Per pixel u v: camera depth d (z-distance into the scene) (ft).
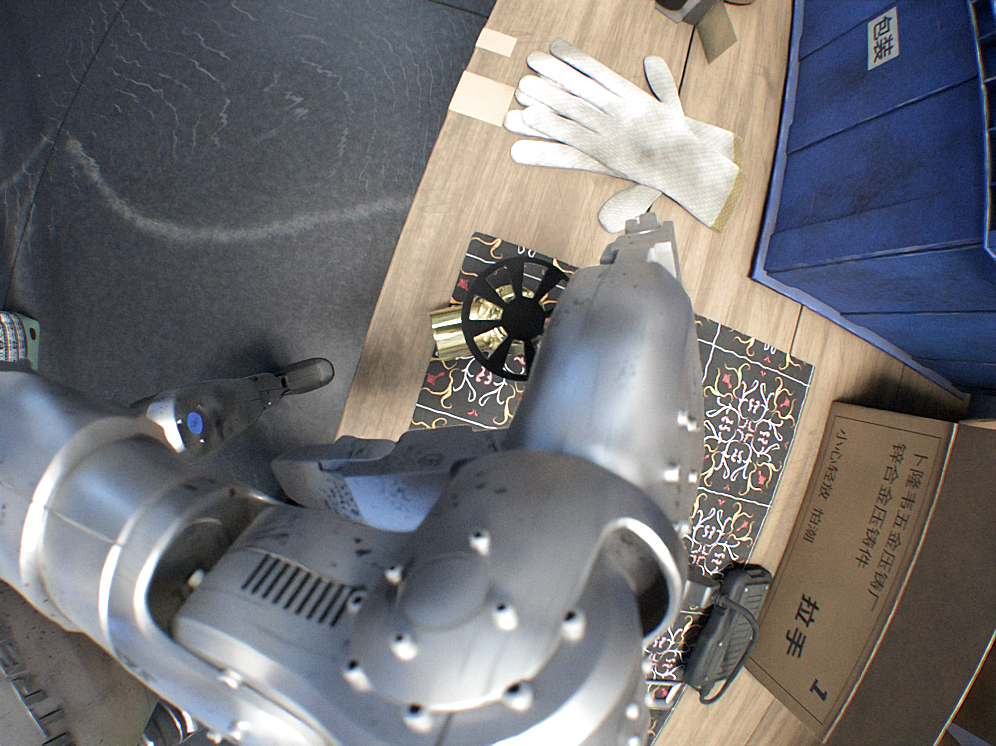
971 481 0.899
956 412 1.690
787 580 1.488
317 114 3.838
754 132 1.448
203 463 3.876
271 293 3.888
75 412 0.347
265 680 0.241
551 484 0.307
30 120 3.329
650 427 0.368
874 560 1.163
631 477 0.346
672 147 1.369
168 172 3.666
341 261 3.958
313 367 3.892
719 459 1.482
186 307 3.779
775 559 1.557
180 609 0.282
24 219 3.420
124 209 3.619
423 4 3.890
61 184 3.474
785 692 1.276
